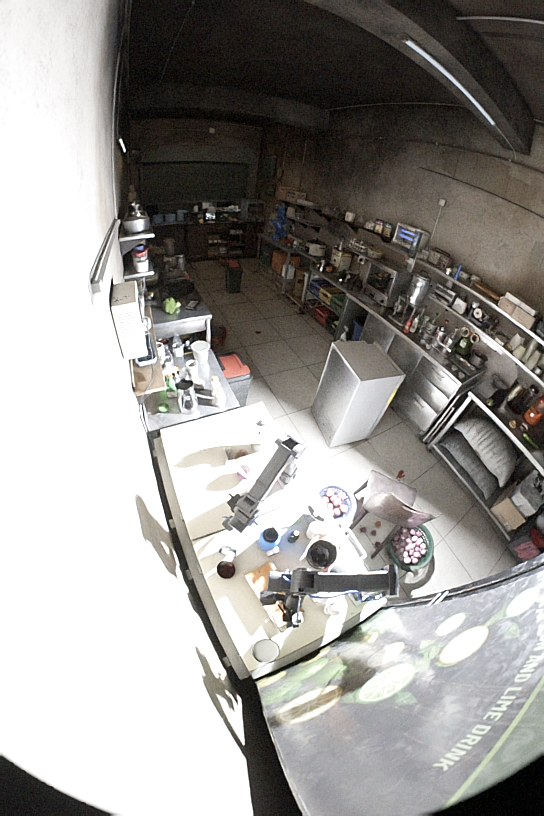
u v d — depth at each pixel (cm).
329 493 172.2
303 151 385.0
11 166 14.2
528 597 21.7
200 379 171.3
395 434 256.7
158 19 61.4
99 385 54.2
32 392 21.5
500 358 208.8
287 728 21.1
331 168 344.3
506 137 106.8
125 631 20.3
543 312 157.0
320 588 52.3
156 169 443.6
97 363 57.3
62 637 10.0
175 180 479.1
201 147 440.5
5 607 6.8
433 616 43.3
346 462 226.8
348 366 194.4
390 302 280.7
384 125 232.2
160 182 466.7
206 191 526.5
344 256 358.5
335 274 367.5
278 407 268.4
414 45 51.9
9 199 15.7
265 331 373.1
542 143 92.6
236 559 88.7
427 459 234.9
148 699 13.2
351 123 273.3
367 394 194.5
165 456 125.9
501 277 187.7
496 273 191.3
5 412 15.8
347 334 355.9
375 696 23.0
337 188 349.5
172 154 425.8
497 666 12.8
